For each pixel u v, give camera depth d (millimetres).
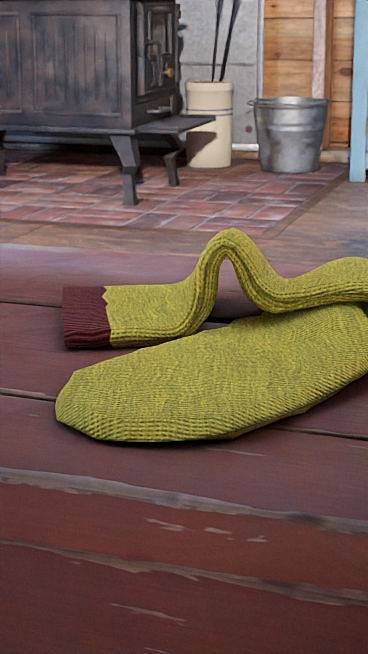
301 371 402
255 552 316
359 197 3375
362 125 3616
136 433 357
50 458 349
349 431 369
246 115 4129
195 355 422
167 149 4298
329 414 384
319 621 319
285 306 453
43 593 350
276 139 3789
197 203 3274
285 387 387
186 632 335
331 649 319
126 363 414
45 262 612
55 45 3212
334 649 319
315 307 459
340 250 2664
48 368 435
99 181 3692
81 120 3241
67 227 2964
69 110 3247
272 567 315
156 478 334
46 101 3266
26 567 350
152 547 328
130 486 328
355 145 3639
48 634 353
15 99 3299
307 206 3220
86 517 333
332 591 311
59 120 3265
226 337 444
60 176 3805
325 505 315
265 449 354
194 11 4106
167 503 323
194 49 4140
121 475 336
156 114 3397
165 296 505
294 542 311
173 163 3575
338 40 4126
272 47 4217
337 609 316
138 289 519
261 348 430
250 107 4116
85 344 454
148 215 3098
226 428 358
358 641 316
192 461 346
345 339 421
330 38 4088
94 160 4178
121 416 361
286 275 578
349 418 380
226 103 3921
